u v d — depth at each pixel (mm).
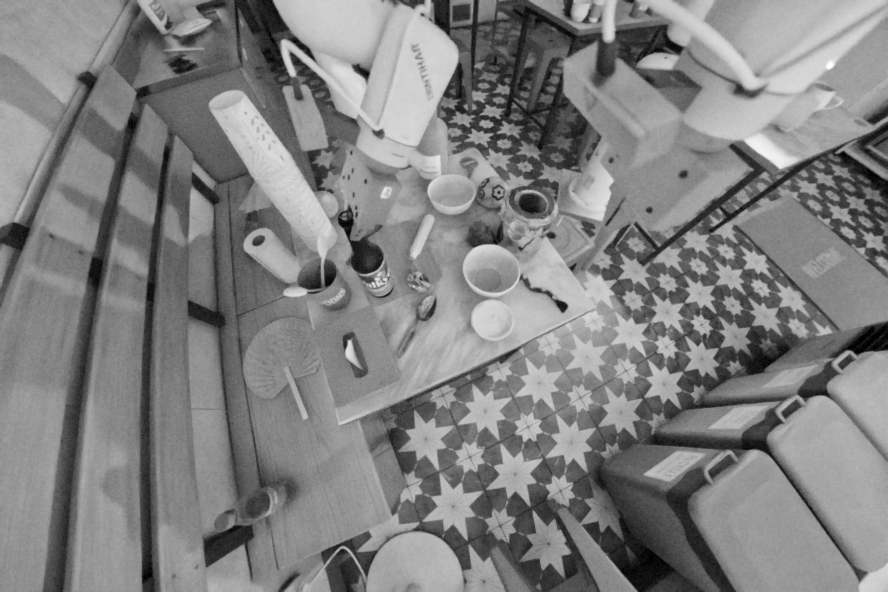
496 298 558
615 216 260
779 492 552
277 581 645
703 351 1234
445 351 515
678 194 179
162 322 591
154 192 706
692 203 185
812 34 96
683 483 648
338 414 469
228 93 330
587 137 1600
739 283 1391
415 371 500
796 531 518
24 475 292
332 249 616
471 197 630
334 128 243
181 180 849
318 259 494
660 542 753
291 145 1265
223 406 741
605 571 575
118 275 521
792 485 593
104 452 385
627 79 129
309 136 213
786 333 1262
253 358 796
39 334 359
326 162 1831
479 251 550
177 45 916
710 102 134
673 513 640
